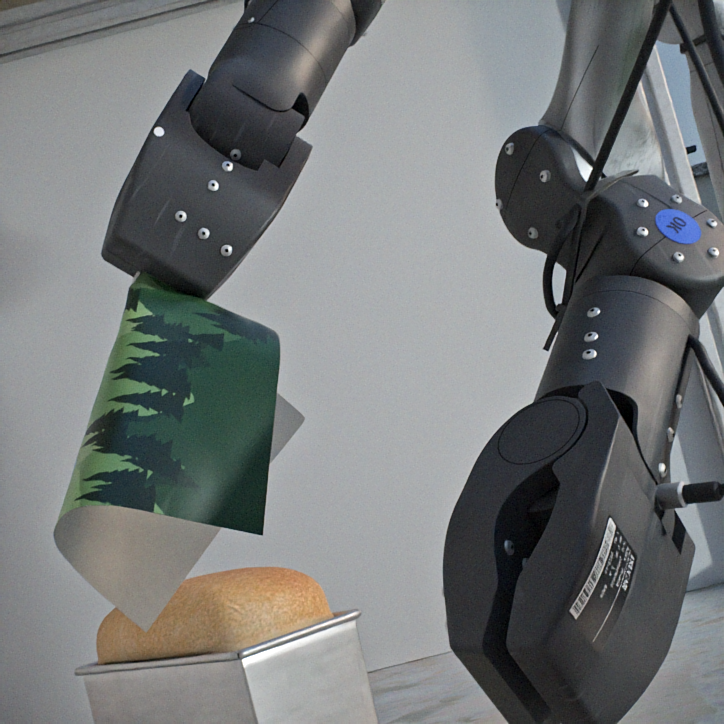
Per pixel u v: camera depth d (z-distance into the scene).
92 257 1.300
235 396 0.640
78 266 1.300
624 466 0.486
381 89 1.304
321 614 0.875
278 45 0.705
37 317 1.297
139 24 1.309
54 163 1.310
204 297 0.667
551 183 0.623
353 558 1.263
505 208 0.662
